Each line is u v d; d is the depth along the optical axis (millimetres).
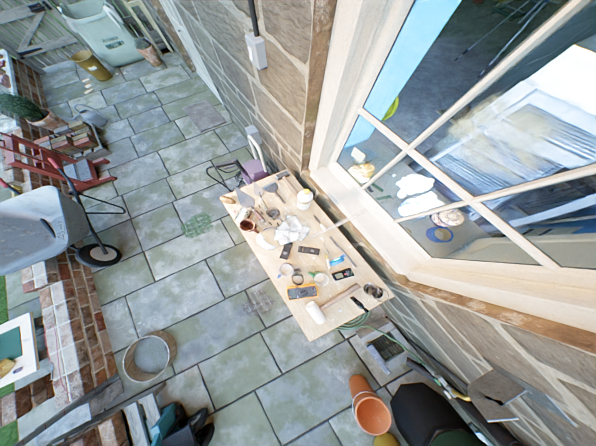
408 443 1043
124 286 1550
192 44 1835
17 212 1316
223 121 2162
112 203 1850
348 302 777
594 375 283
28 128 1969
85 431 1093
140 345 1388
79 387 1136
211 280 1531
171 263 1600
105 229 1756
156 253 1639
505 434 683
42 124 1974
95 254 1421
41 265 1351
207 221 1724
